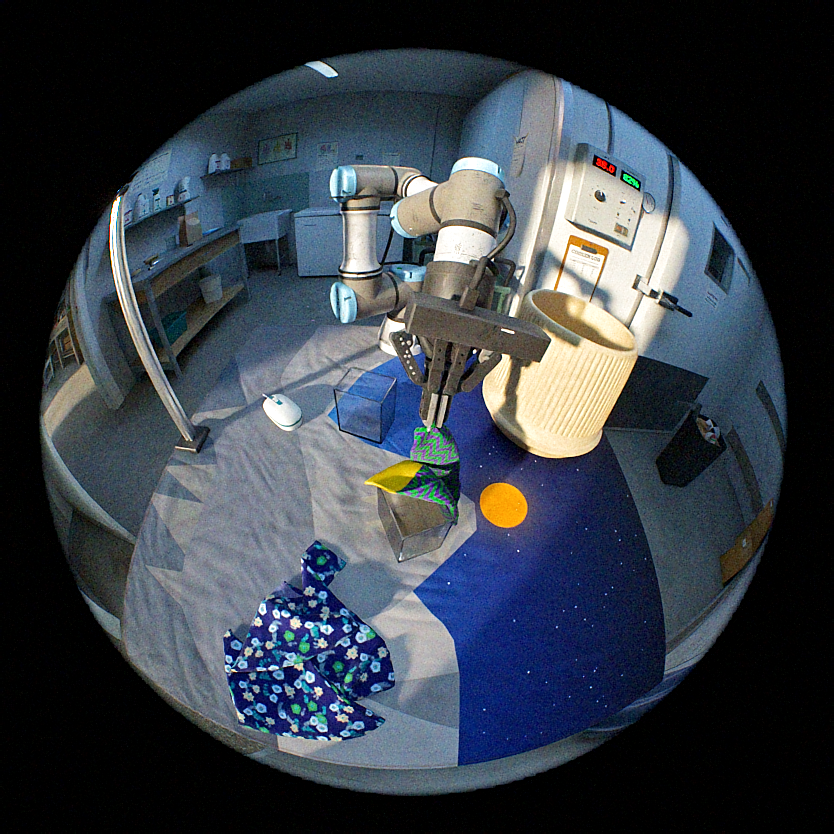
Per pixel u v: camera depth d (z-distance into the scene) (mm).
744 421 1415
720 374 1454
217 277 2213
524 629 311
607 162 619
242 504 401
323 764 221
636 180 634
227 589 306
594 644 283
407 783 167
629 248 966
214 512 382
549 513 441
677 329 1164
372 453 498
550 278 1149
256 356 663
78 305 788
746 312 952
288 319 2460
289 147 2357
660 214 774
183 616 257
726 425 1692
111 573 750
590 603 331
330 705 212
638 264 1016
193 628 250
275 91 1149
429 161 2699
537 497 461
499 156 1327
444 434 336
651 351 1300
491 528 419
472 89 1559
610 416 1703
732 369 1391
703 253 768
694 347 1231
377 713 224
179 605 266
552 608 330
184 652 217
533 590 351
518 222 1213
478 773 194
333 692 225
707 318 1058
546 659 277
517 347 230
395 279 570
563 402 422
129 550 896
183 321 1874
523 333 221
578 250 1009
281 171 2623
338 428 528
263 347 691
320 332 753
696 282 917
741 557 772
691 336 1178
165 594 269
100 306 1094
